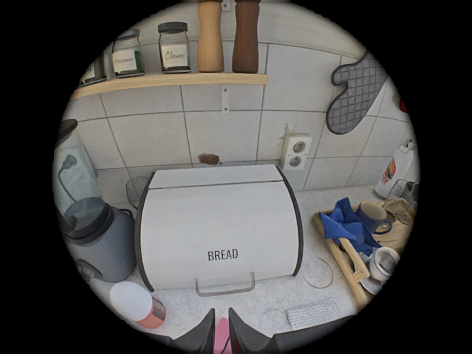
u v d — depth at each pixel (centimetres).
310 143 46.5
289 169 51.2
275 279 36.1
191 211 32.7
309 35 33.3
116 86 25.0
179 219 31.8
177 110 39.7
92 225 27.4
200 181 38.3
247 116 43.1
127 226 35.3
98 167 45.5
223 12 29.1
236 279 33.7
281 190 37.2
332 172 59.5
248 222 32.7
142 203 32.6
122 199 54.0
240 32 25.5
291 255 33.3
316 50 34.9
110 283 32.7
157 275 30.3
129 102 36.7
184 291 33.4
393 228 46.1
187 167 50.0
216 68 28.6
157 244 29.9
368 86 37.5
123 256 32.3
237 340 6.1
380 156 58.4
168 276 30.7
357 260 31.8
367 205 45.5
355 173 61.6
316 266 38.5
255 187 37.6
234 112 42.0
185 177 39.5
